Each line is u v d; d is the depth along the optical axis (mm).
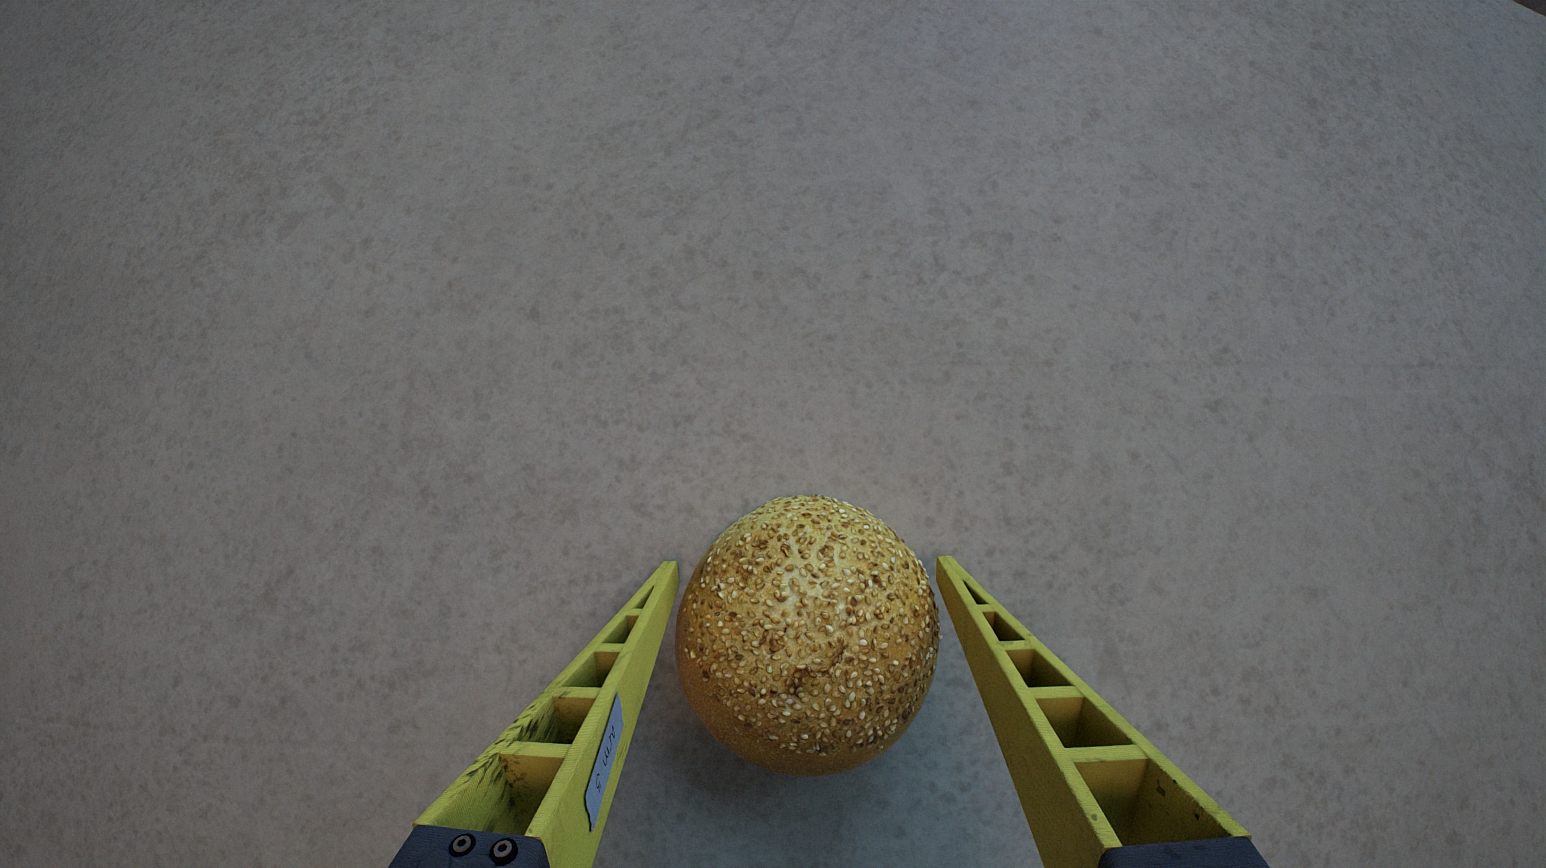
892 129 209
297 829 168
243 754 174
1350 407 177
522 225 209
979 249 196
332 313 206
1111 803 83
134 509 195
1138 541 173
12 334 217
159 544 191
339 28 239
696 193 207
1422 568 164
